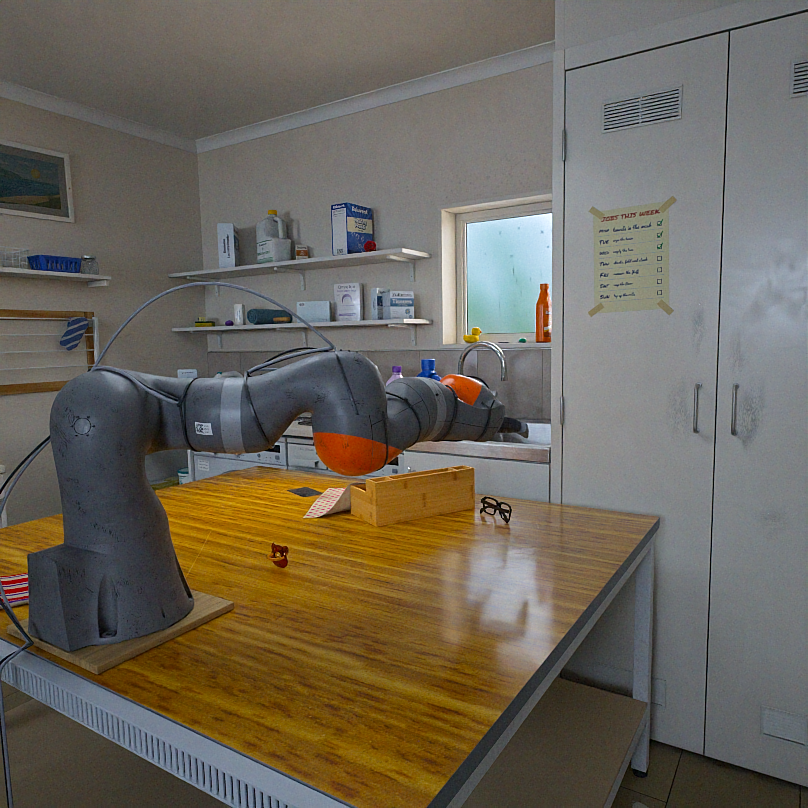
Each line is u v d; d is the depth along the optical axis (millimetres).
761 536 1716
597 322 1891
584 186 1869
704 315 1733
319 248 3242
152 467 3464
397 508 1720
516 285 2853
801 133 1573
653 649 1904
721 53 1647
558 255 1928
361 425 1077
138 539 1068
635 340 1838
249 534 1646
